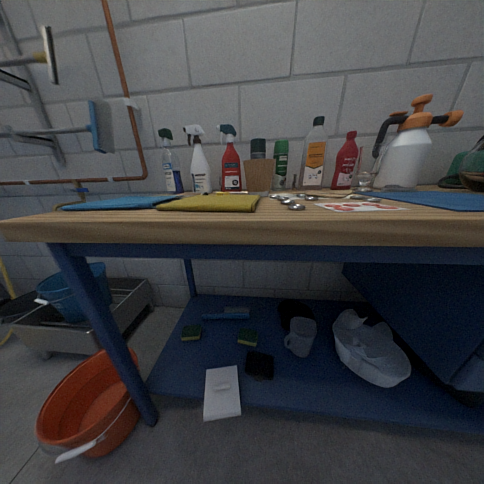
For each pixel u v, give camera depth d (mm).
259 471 536
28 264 1236
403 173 558
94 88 738
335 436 602
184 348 742
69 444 477
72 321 868
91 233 261
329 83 646
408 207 271
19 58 604
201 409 686
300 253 279
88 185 928
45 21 663
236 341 766
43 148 871
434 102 636
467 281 361
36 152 884
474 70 590
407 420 502
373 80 629
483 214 211
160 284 1175
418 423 497
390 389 576
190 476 531
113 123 786
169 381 622
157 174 861
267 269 1025
